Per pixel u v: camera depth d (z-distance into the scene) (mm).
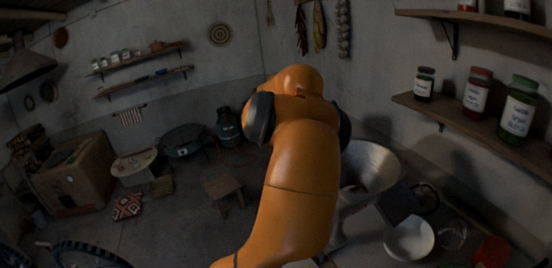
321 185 236
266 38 2436
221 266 254
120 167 1986
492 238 340
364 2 884
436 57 624
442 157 698
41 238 1148
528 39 235
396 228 597
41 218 1304
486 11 350
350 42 1103
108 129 2324
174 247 1409
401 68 819
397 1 699
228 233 1547
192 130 2394
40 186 1316
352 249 585
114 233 1484
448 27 524
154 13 2028
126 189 2126
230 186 1678
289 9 1663
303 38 1550
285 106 340
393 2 721
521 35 256
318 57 1486
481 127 386
